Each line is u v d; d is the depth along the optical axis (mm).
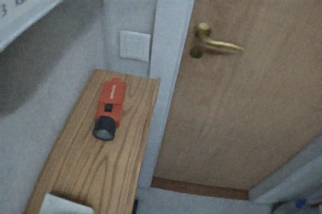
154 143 821
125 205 279
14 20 96
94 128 321
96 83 439
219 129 833
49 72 282
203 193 1291
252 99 676
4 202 199
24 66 218
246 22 478
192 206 1227
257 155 947
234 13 468
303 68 537
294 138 802
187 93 708
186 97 724
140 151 335
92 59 450
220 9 468
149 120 380
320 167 826
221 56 573
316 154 743
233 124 794
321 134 737
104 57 534
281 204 1262
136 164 327
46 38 252
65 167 303
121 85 410
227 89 663
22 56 210
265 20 461
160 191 1276
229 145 912
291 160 927
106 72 467
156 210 1186
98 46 469
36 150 277
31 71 236
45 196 240
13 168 220
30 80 237
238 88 651
